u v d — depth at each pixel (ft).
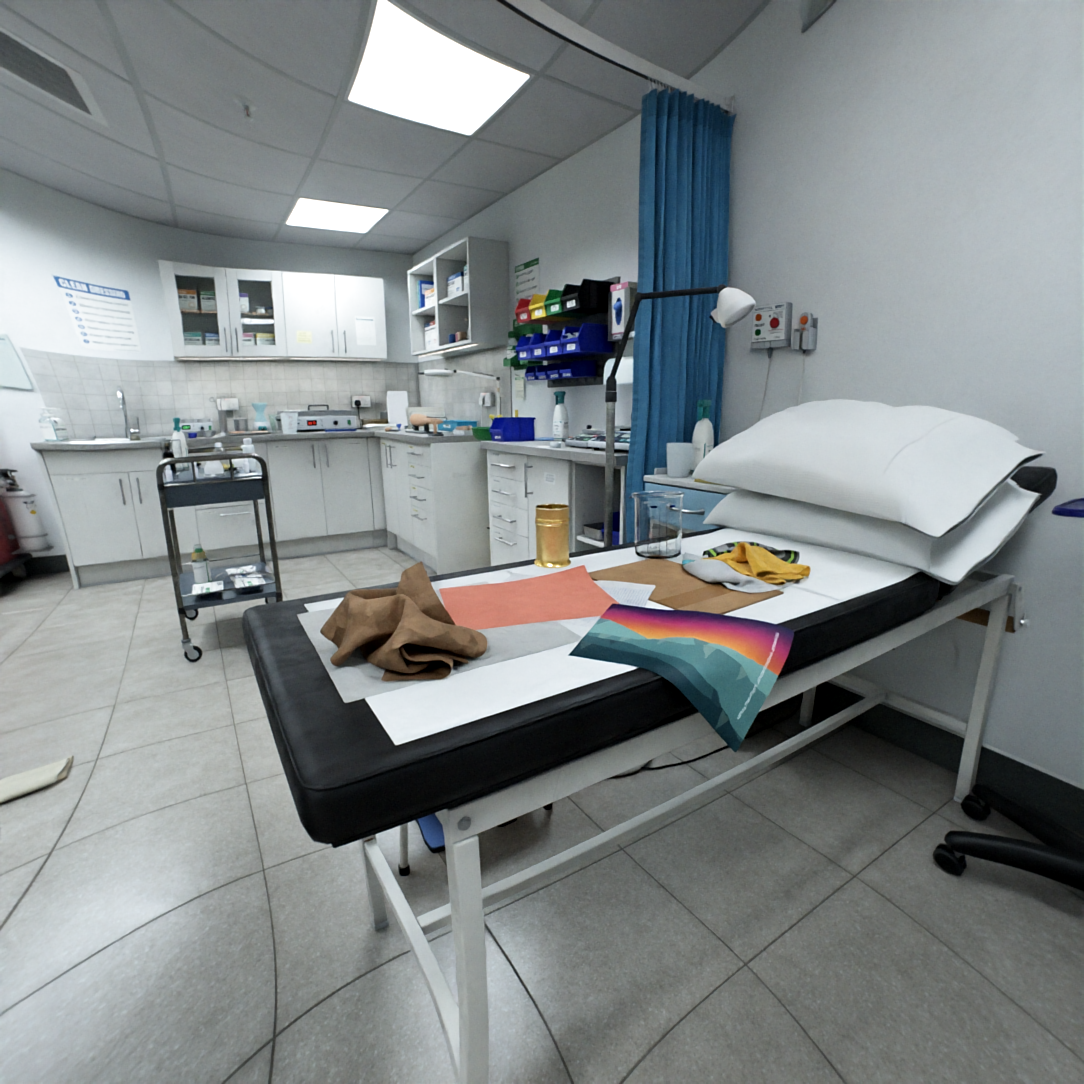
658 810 3.970
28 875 4.597
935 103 5.062
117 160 10.009
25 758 5.968
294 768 1.725
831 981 3.527
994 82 4.831
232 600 8.285
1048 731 4.870
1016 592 4.482
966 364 4.947
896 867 4.347
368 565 13.156
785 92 6.046
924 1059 3.319
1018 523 3.688
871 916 3.941
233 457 7.870
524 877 3.389
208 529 12.532
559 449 8.099
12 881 4.585
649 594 3.191
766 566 3.447
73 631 9.214
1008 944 3.938
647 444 6.883
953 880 4.281
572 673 2.290
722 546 4.009
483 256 11.027
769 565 3.512
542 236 10.246
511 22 6.147
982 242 4.798
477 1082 2.279
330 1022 3.320
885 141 5.316
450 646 2.284
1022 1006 3.659
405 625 2.215
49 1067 3.512
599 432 8.360
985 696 4.757
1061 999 3.758
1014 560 4.843
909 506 3.410
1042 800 4.996
